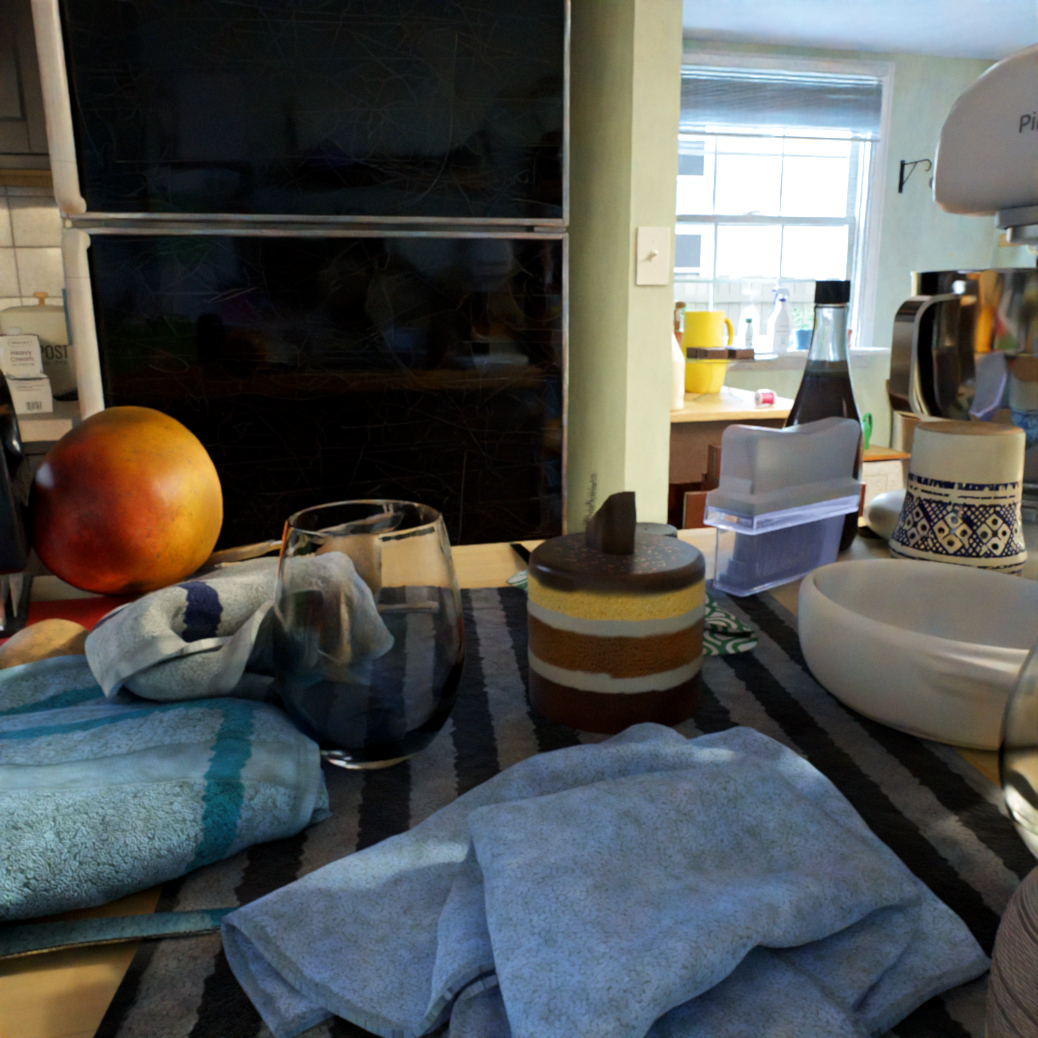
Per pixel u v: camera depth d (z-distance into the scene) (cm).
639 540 45.6
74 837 29.5
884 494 77.1
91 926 28.7
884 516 72.4
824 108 383.5
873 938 26.9
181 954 27.8
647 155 183.4
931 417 65.0
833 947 26.8
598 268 206.2
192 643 36.1
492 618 56.9
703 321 244.9
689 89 367.8
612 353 200.9
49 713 38.7
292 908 27.9
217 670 36.3
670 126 183.2
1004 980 21.6
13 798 30.3
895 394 65.4
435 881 30.3
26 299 211.2
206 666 36.3
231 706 36.5
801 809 30.4
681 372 209.7
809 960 26.2
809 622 43.9
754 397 221.8
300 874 31.7
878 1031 24.4
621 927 24.2
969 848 32.9
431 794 36.8
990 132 65.2
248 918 27.2
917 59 395.1
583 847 27.3
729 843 29.1
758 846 29.2
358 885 29.5
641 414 195.7
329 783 37.6
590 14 200.7
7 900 28.3
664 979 22.1
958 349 63.9
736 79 385.2
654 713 41.5
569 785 33.9
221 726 35.0
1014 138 63.2
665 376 195.1
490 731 42.1
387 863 30.7
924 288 67.0
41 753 34.4
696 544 75.2
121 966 28.0
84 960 28.2
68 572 57.6
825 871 27.9
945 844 33.2
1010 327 60.6
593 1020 21.4
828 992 24.3
